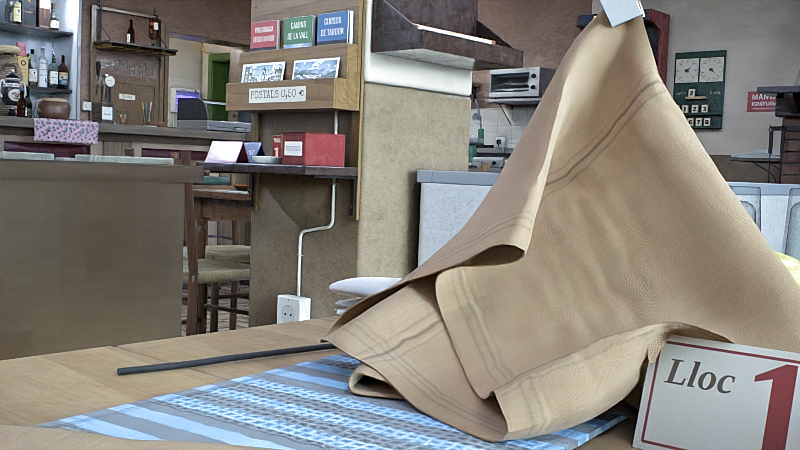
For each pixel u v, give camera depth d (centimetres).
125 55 792.5
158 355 50.2
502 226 41.2
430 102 220.5
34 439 31.5
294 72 210.2
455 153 229.3
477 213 46.5
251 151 215.7
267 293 227.5
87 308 191.1
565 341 41.5
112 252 193.9
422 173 212.4
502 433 35.8
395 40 198.2
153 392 42.0
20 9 731.6
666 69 667.6
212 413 37.6
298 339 56.3
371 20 203.2
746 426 34.1
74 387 42.4
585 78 46.2
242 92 218.0
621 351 35.6
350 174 202.1
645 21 655.0
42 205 183.4
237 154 210.3
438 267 44.2
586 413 35.4
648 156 42.9
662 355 36.8
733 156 577.1
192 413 37.5
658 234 41.8
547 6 738.8
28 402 39.5
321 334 58.3
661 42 658.5
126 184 194.9
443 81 223.7
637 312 41.3
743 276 39.1
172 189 202.1
